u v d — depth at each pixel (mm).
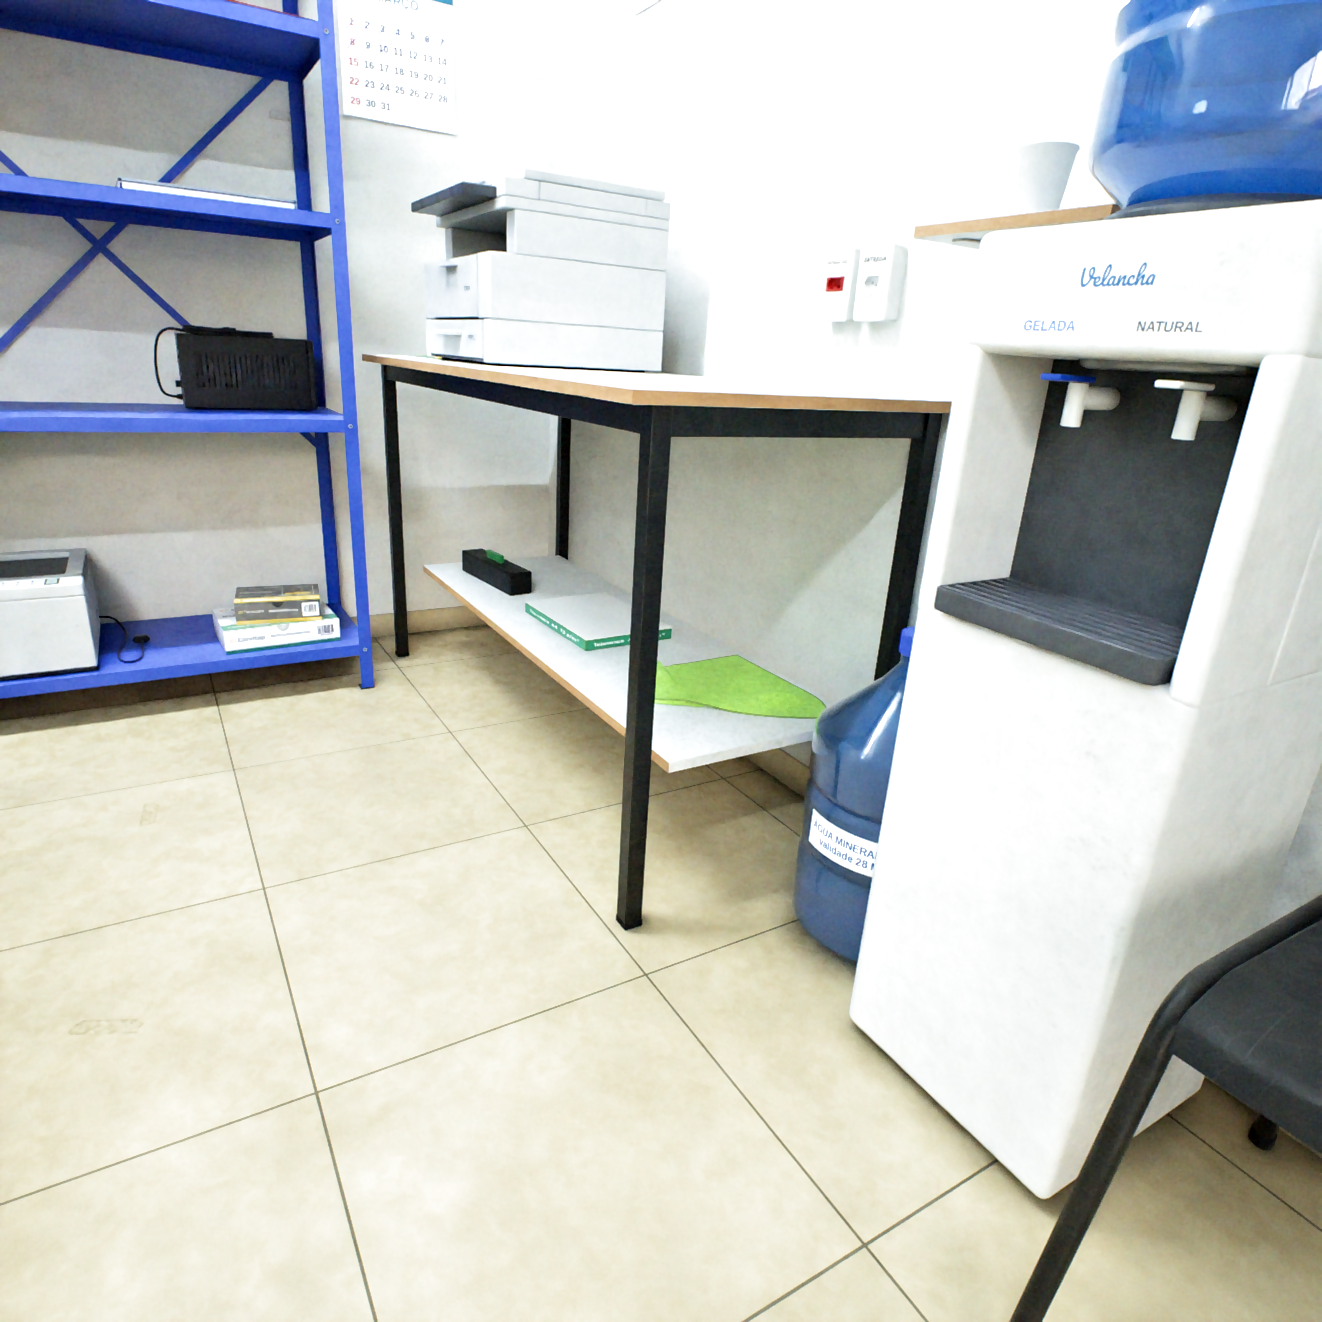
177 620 2185
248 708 1987
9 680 1764
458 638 2544
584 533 2467
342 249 1794
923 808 966
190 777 1667
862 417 1218
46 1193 854
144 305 1969
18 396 1905
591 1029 1110
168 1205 851
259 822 1530
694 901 1385
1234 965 630
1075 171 1087
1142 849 747
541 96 2260
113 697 2000
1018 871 864
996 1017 913
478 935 1273
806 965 1253
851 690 1580
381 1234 838
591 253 1626
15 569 1883
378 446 2342
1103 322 715
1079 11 1055
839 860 1202
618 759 1851
